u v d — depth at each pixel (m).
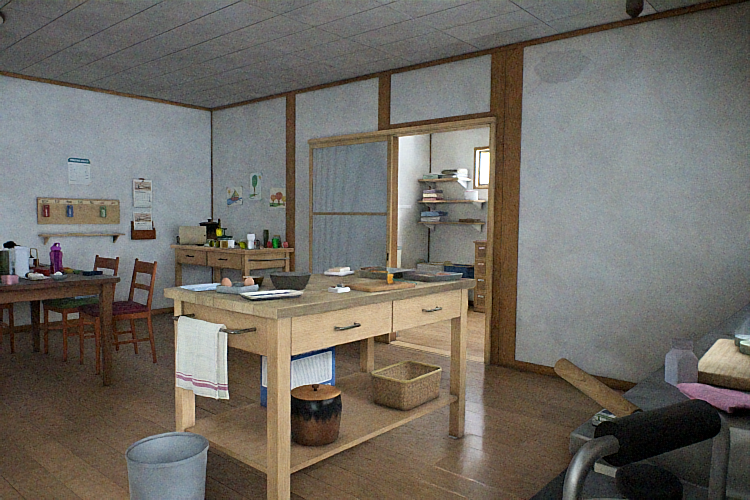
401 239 7.473
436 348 5.027
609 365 3.902
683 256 3.570
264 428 2.477
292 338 2.050
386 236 5.140
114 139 6.097
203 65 4.983
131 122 6.229
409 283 2.565
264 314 1.991
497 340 4.459
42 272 3.772
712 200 3.451
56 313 5.741
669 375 1.170
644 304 3.735
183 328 2.208
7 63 4.991
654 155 3.658
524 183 4.266
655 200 3.665
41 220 5.577
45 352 4.661
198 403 3.481
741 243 3.361
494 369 4.348
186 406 2.467
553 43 4.073
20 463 2.617
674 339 1.160
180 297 2.366
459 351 2.944
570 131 4.017
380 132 5.117
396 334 5.496
